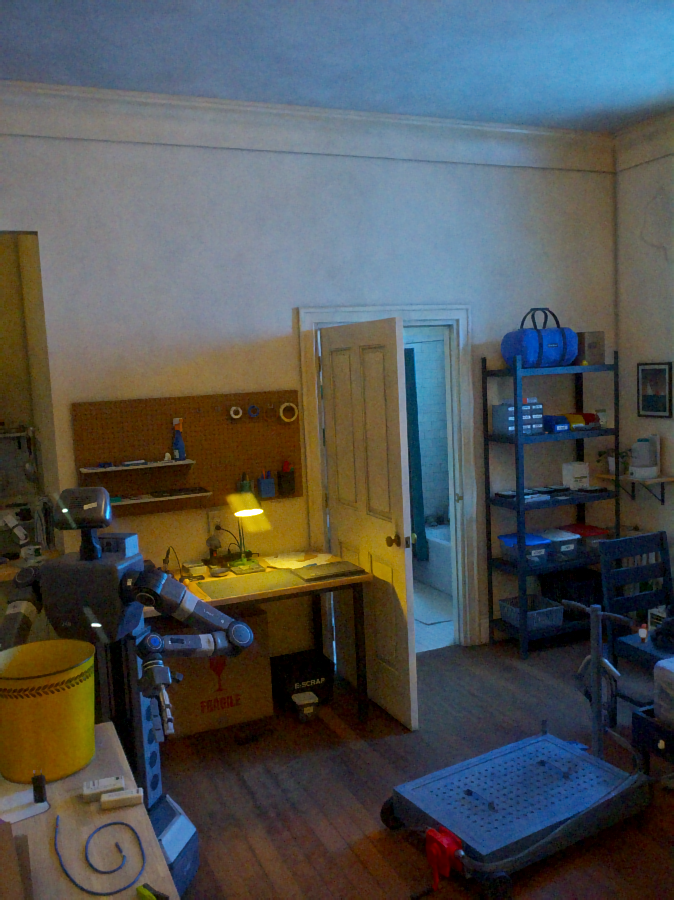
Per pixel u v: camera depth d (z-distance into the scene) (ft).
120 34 10.756
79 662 7.882
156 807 9.615
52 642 7.935
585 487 16.877
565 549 16.402
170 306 13.949
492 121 15.535
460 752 12.389
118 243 13.521
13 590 8.819
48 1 9.717
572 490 17.096
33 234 13.304
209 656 8.644
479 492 16.790
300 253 14.810
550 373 15.752
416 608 19.667
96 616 8.624
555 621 16.377
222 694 13.580
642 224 16.939
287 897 9.194
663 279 16.552
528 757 10.945
